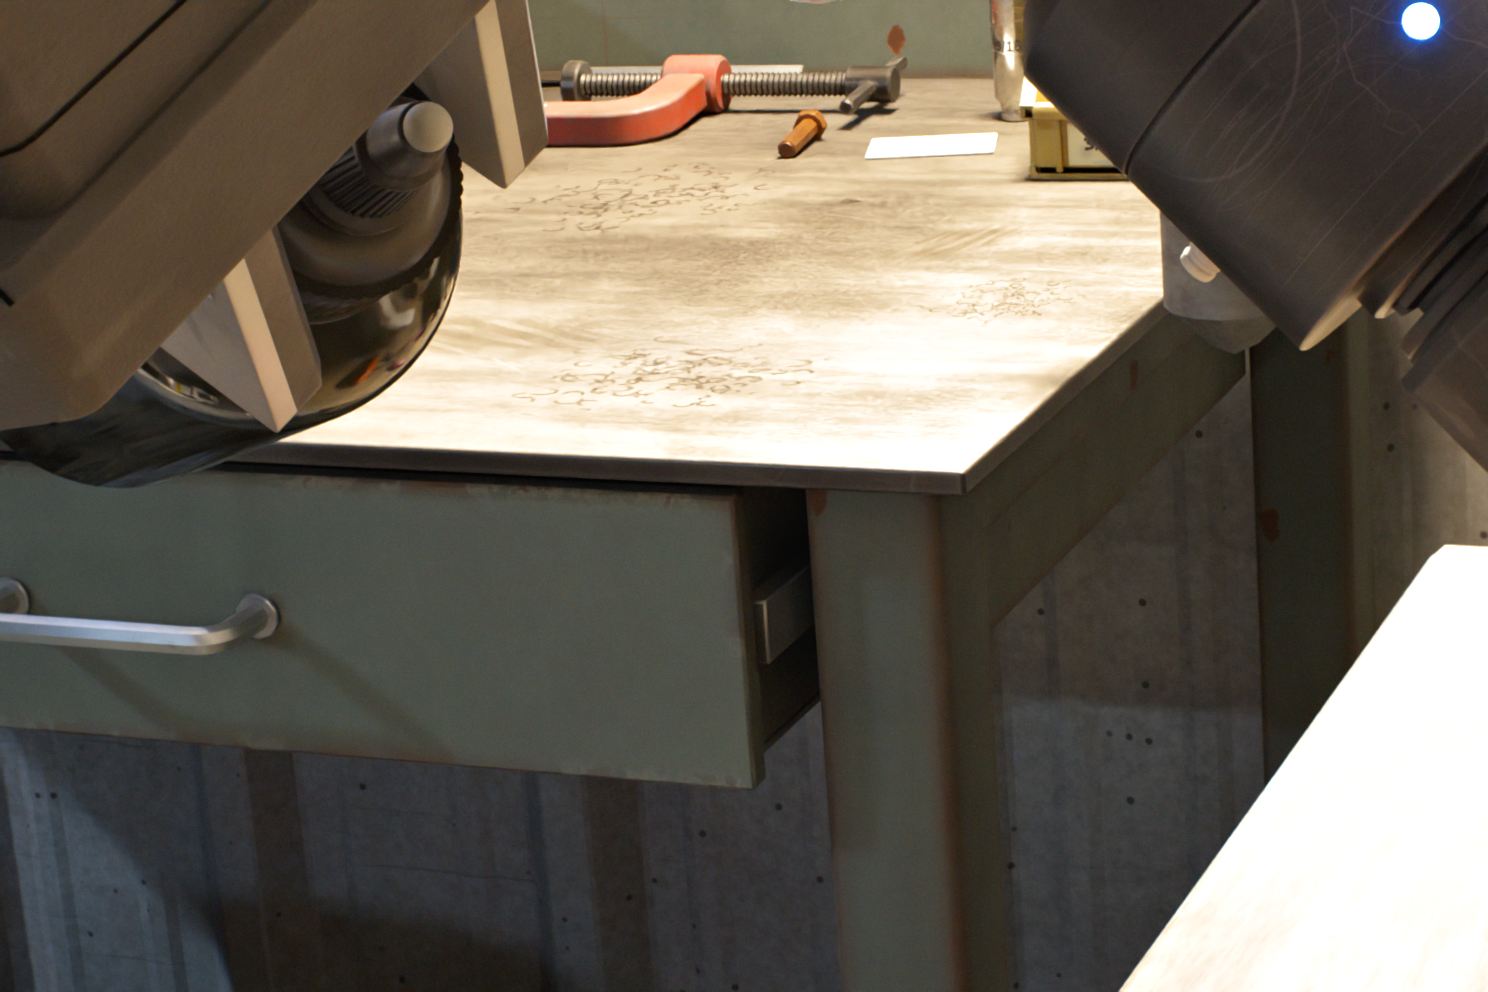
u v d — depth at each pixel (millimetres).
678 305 1535
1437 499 1981
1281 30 591
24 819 2402
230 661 1431
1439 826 850
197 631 1391
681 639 1353
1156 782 2092
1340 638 1901
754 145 1831
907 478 1291
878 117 1875
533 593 1371
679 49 2014
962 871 1362
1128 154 622
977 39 1949
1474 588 1005
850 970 1387
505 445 1355
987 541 1526
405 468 1367
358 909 2321
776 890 2205
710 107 1905
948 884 1361
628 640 1362
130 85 323
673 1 2007
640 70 2001
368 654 1406
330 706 1419
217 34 329
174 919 2380
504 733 1393
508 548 1369
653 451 1333
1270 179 600
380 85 350
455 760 1405
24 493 1445
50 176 321
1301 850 843
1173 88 603
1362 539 1905
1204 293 1410
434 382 1446
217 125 332
